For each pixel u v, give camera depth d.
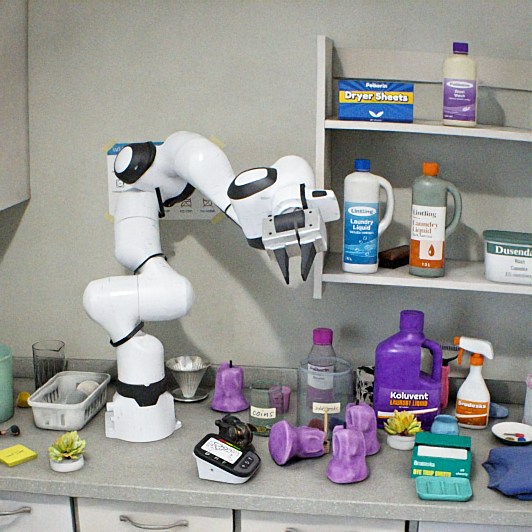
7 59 2.079
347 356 2.432
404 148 2.189
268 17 2.096
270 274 2.371
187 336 2.471
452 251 2.278
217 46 2.143
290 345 2.441
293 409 2.344
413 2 2.030
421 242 2.044
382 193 2.244
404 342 2.137
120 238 2.081
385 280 2.070
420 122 2.011
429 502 1.869
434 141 2.170
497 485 1.914
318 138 1.959
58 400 2.369
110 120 2.257
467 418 2.222
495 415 2.293
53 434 2.188
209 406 2.361
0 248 2.439
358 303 2.369
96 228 2.382
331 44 2.055
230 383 2.294
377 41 2.085
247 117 2.211
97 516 2.000
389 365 2.153
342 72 2.118
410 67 2.088
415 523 1.920
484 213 2.225
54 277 2.453
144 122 2.248
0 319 2.525
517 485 1.874
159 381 2.125
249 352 2.465
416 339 2.133
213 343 2.469
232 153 2.254
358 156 2.214
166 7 2.114
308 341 2.430
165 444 2.136
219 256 2.370
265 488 1.928
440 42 2.063
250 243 1.901
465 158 2.176
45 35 2.178
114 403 2.148
